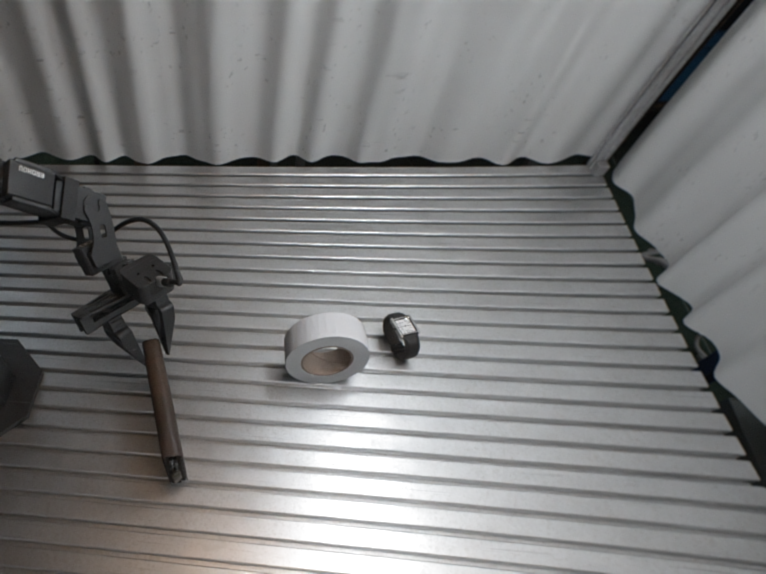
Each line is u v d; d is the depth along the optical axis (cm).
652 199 80.6
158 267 50.6
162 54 85.6
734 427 82.9
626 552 57.4
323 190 93.2
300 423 67.7
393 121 89.4
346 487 62.3
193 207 94.0
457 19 77.3
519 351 71.3
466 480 61.9
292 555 58.4
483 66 80.7
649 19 73.8
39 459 67.4
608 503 59.2
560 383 69.3
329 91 86.6
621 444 63.0
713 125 72.8
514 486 61.7
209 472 64.7
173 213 92.7
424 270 80.8
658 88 79.0
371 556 57.8
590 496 61.0
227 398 70.7
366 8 77.2
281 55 82.2
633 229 189.0
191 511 62.2
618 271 77.7
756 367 62.6
